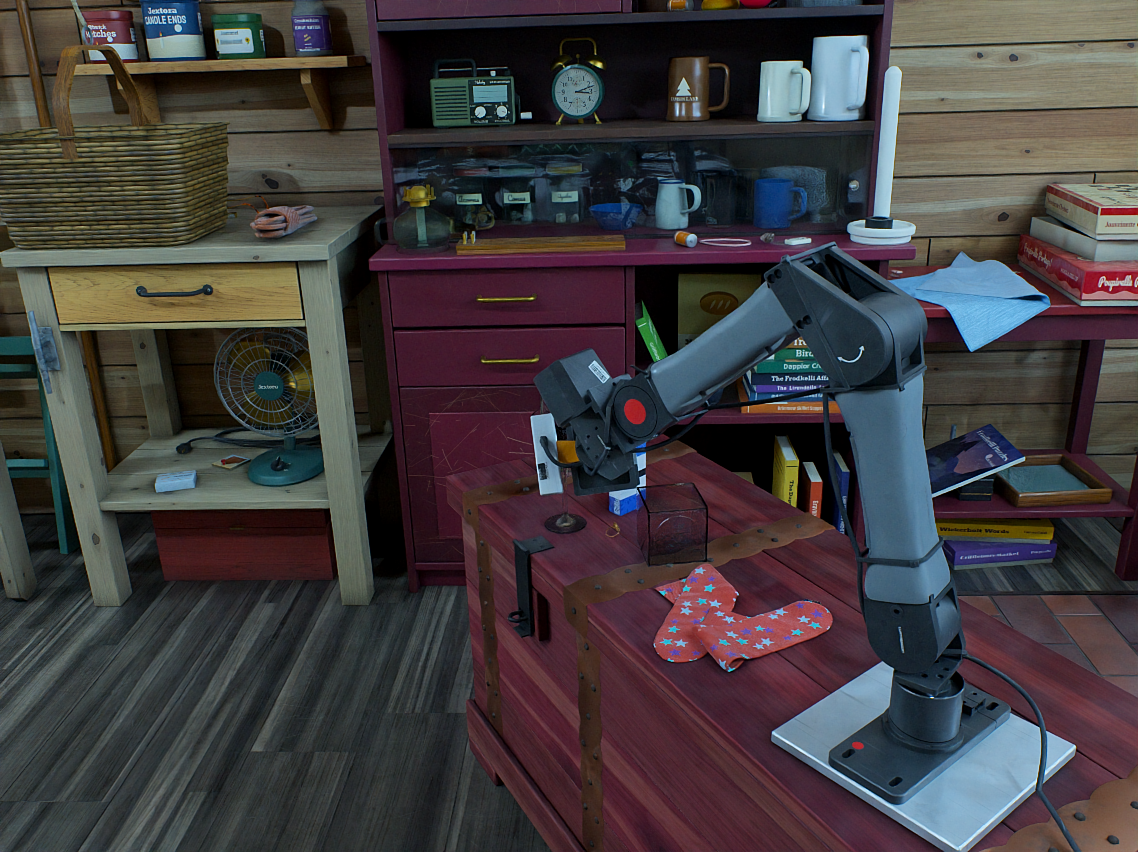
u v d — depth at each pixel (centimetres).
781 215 208.4
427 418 207.5
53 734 179.8
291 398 225.7
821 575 121.6
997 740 90.4
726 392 219.3
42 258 190.1
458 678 192.0
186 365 250.3
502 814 157.6
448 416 206.8
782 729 92.8
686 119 205.8
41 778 168.8
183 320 195.9
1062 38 214.2
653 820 115.7
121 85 203.6
